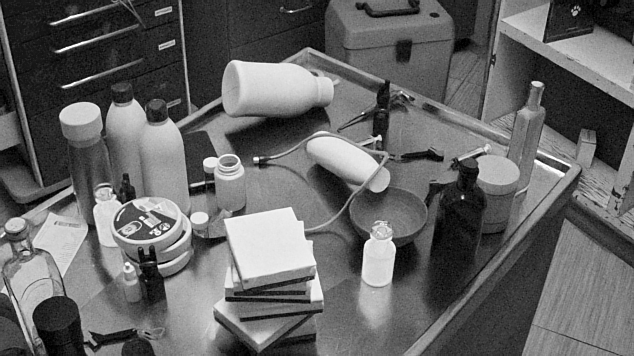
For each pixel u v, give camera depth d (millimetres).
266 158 1322
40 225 1191
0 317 784
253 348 969
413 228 1178
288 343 1022
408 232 1179
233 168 1180
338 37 2523
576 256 2428
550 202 1242
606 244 2450
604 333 2174
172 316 1052
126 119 1143
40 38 2111
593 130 2556
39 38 2109
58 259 1130
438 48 2558
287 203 1248
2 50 2098
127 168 1190
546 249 1369
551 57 2328
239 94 1332
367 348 1019
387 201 1211
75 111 1094
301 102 1389
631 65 2244
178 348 1009
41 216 1196
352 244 1176
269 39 2679
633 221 2326
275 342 981
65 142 2349
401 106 1483
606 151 2537
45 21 2082
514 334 1467
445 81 2660
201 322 1046
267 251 928
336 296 1091
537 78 2690
